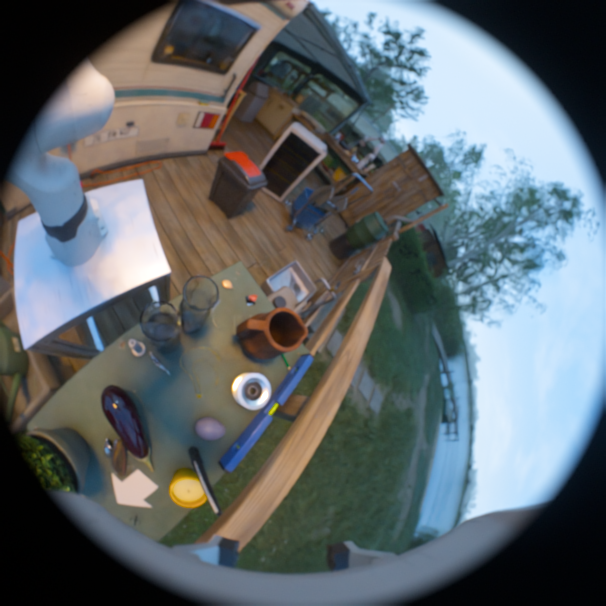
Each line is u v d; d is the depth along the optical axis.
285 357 0.580
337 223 2.946
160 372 0.326
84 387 0.176
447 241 11.232
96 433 0.152
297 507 1.244
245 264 1.466
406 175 2.114
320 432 0.380
